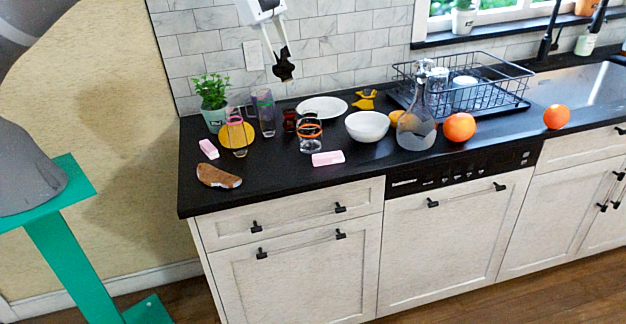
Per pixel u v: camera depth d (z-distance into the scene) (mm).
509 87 1726
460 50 1685
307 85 1576
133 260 1844
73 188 1134
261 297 1337
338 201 1181
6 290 1738
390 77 1663
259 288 1308
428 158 1145
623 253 1951
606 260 1920
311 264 1313
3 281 1707
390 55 1604
